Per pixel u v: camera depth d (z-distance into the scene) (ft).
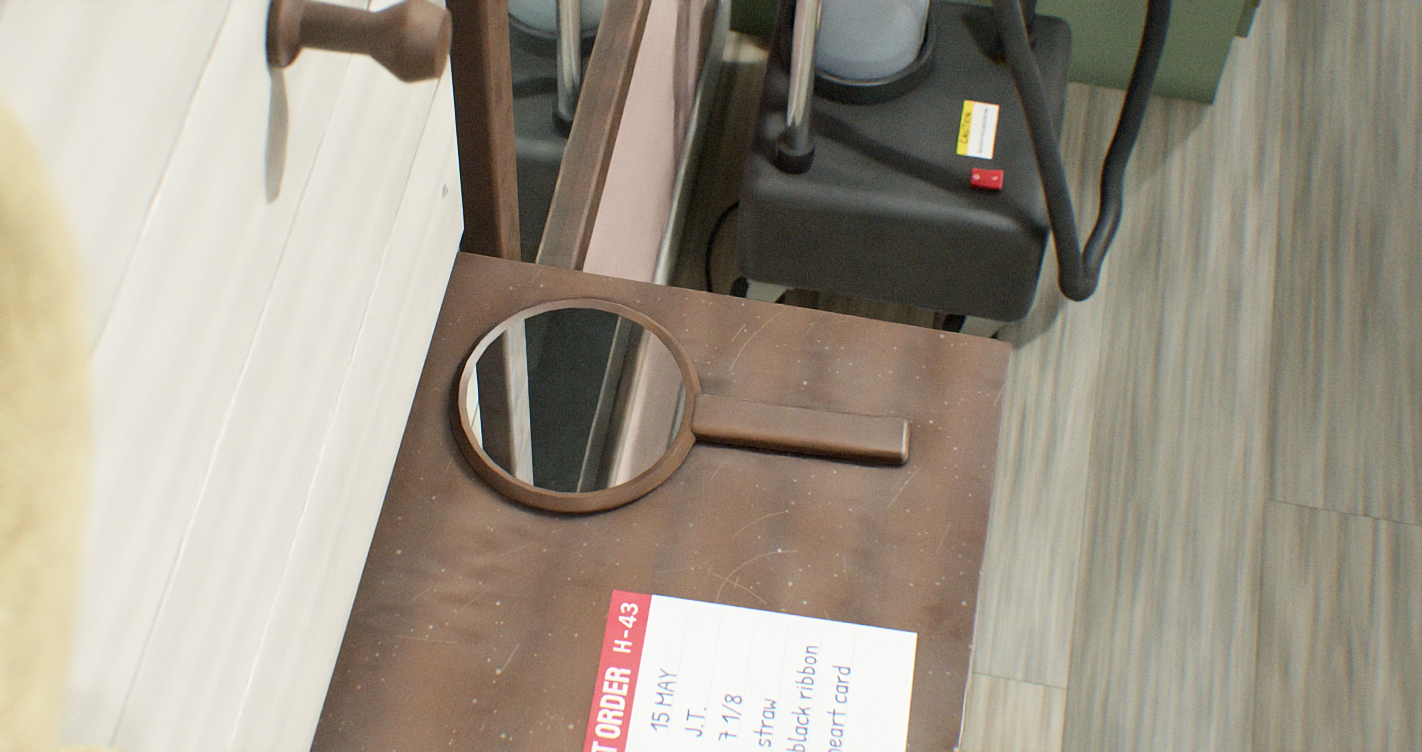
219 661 3.005
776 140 7.954
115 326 2.396
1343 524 8.087
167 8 2.399
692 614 3.830
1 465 1.103
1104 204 8.405
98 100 2.242
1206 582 7.958
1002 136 7.965
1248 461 8.231
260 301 2.926
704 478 3.978
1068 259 7.789
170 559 2.718
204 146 2.597
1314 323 8.567
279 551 3.225
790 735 3.708
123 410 2.464
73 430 1.151
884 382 4.089
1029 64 7.156
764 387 4.083
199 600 2.867
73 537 1.190
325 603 3.560
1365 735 7.638
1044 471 8.207
